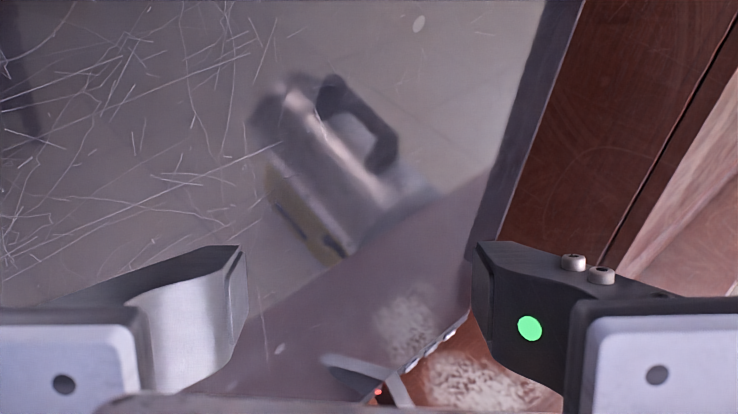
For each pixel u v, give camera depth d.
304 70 0.250
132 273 0.122
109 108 0.195
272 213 0.292
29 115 0.177
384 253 0.408
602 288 0.109
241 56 0.222
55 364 0.069
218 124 0.233
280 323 0.362
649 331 0.068
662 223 0.676
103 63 0.185
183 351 0.119
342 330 0.433
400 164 0.353
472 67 0.347
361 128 0.303
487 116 0.398
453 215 0.456
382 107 0.306
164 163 0.225
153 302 0.112
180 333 0.118
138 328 0.074
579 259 0.119
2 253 0.198
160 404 0.054
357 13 0.252
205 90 0.219
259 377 0.383
